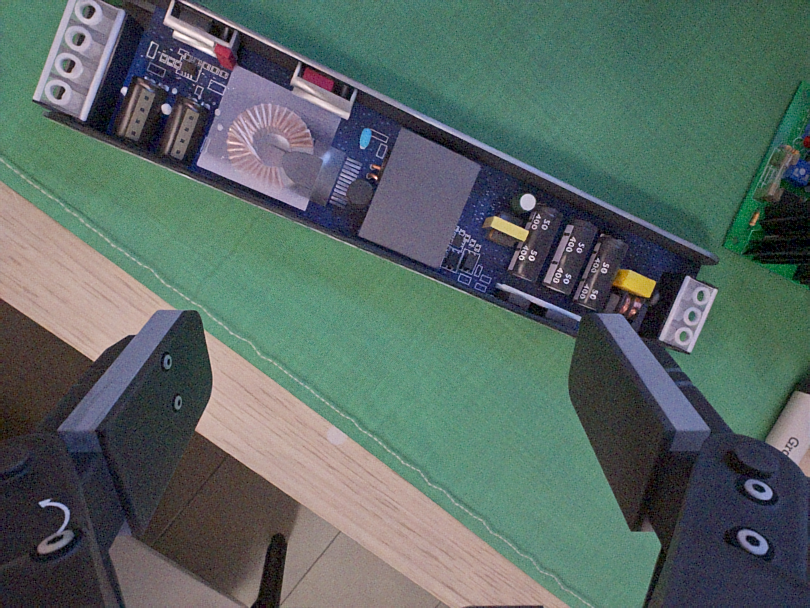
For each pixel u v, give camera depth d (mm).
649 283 228
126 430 77
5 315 994
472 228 223
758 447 69
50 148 197
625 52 231
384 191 200
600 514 255
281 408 224
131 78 186
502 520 246
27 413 1019
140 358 87
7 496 61
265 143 205
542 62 225
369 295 223
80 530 52
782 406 266
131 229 205
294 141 194
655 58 234
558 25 225
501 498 245
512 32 222
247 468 1103
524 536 249
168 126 188
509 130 226
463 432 238
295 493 229
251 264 214
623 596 262
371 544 238
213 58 198
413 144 200
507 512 246
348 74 212
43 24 192
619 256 222
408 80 217
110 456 74
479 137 224
